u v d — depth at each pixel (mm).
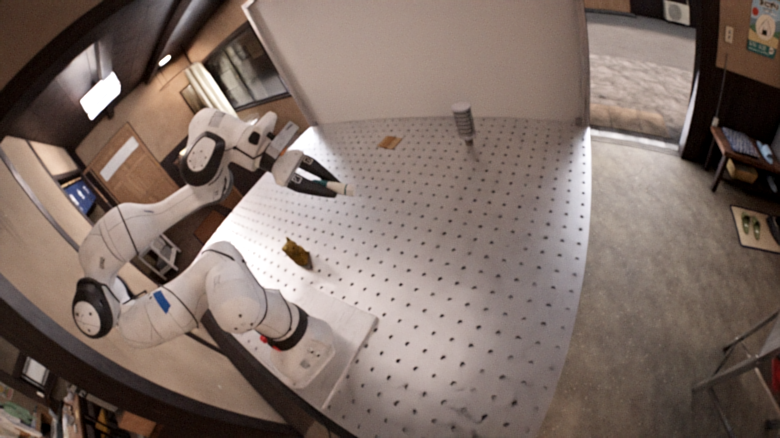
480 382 543
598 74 2666
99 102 1474
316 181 590
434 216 932
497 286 690
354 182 1224
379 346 694
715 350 627
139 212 421
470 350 605
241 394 1334
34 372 1191
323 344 693
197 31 3288
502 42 903
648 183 1514
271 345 628
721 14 476
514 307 634
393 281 820
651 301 1060
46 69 242
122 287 425
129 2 386
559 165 873
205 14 2632
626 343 1007
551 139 971
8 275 242
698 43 792
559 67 852
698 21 684
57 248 686
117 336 741
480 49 974
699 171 1305
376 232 978
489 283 705
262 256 1118
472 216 874
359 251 947
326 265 956
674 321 906
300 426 1337
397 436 514
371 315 751
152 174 4053
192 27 2815
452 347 627
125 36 1278
